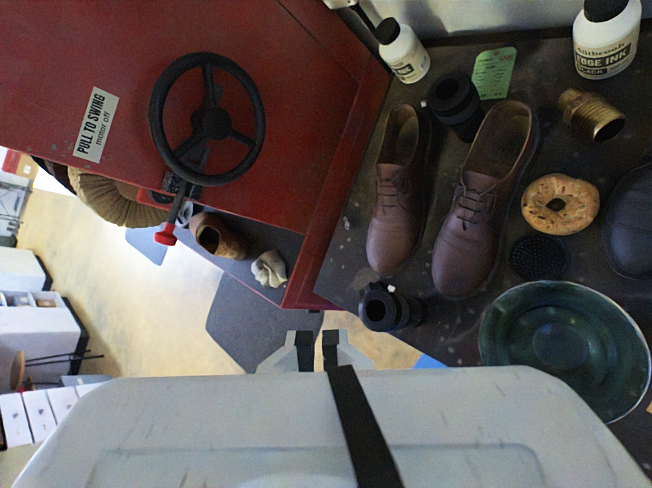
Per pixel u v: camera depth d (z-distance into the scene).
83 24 0.405
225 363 2.151
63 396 2.527
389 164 0.562
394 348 1.480
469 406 0.126
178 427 0.127
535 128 0.464
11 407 2.276
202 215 1.001
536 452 0.107
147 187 0.511
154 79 0.475
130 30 0.439
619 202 0.415
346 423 0.112
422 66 0.636
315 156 0.735
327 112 0.722
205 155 0.540
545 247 0.474
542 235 0.479
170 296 2.699
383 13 0.665
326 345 0.183
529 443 0.110
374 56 0.833
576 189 0.451
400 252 0.593
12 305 3.766
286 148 0.673
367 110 0.811
